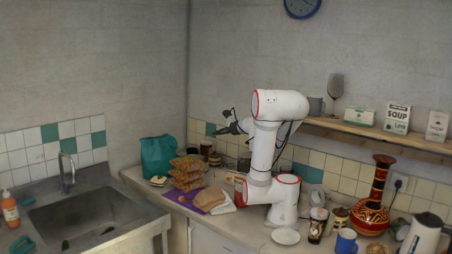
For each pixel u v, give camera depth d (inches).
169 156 70.23
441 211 47.25
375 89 53.13
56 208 56.58
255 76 70.74
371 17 50.87
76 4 56.49
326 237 49.59
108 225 66.79
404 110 45.76
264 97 43.34
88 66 62.10
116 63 67.47
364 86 54.46
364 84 54.39
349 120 52.62
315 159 63.87
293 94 44.34
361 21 52.30
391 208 54.15
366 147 55.46
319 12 57.46
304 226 53.14
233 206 58.23
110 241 46.41
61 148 60.31
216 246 55.88
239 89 74.53
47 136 57.32
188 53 84.01
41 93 54.93
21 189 53.68
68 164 62.24
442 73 44.33
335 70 57.77
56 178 59.84
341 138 58.67
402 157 51.62
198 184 65.37
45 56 54.00
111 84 67.62
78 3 56.77
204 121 84.32
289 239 48.96
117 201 64.86
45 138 57.03
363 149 56.68
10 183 52.08
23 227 46.38
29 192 55.18
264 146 46.78
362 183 57.53
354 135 56.77
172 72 81.31
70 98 60.28
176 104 84.82
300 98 44.37
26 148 53.98
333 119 55.54
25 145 53.74
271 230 51.93
